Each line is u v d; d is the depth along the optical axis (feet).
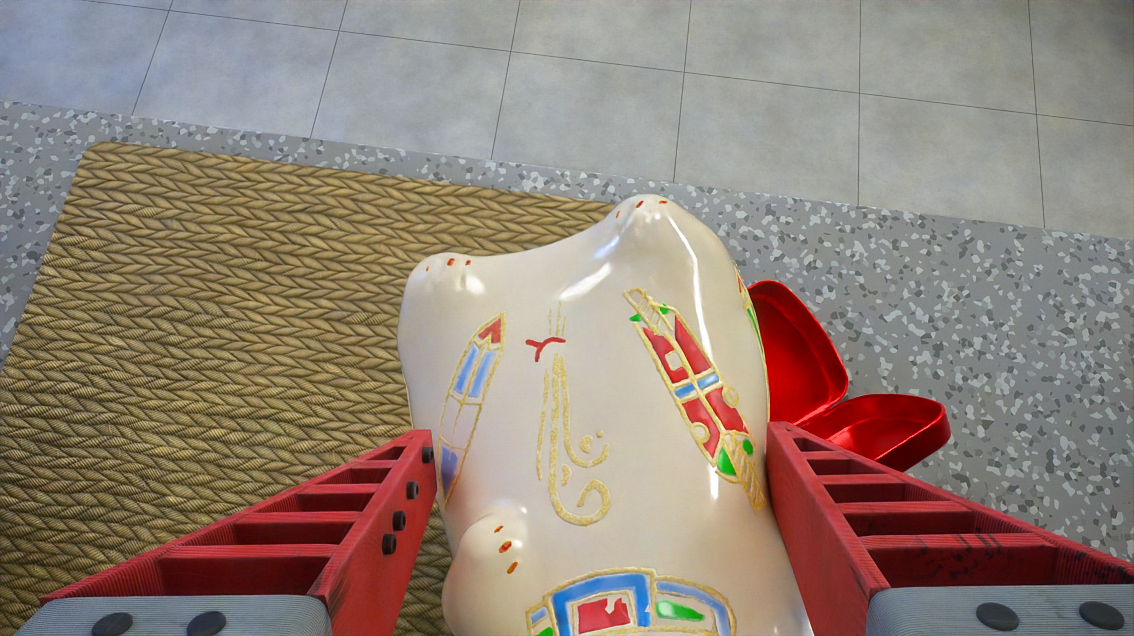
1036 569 0.358
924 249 0.928
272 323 0.876
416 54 4.531
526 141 4.362
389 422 0.843
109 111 4.373
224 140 0.957
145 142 0.954
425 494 0.515
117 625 0.316
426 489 0.518
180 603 0.332
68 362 0.857
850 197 4.289
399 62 4.511
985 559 0.358
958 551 0.357
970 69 4.570
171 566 0.374
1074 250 0.931
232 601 0.332
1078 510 0.834
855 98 4.492
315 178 0.934
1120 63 4.603
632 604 0.447
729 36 4.612
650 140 4.379
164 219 0.913
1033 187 4.330
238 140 0.957
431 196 0.929
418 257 0.904
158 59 4.487
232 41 4.535
